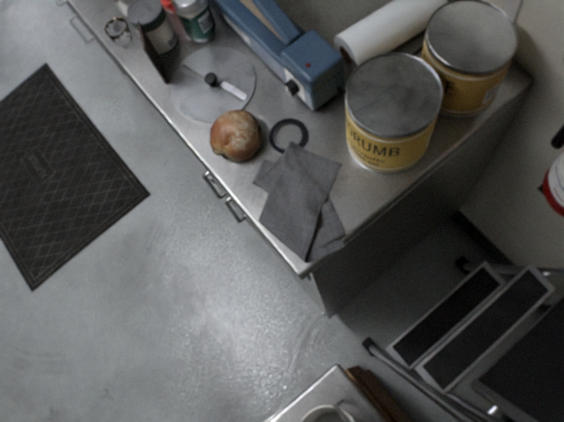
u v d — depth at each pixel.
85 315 1.841
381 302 1.719
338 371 0.810
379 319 1.702
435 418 1.581
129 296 1.842
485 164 1.303
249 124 0.939
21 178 2.061
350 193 0.925
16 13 2.396
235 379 1.700
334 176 0.938
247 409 1.664
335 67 0.901
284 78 0.986
